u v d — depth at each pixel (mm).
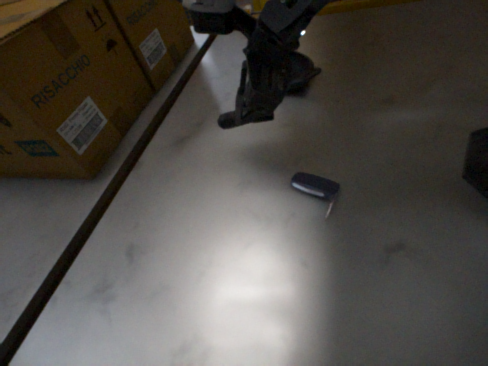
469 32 568
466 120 419
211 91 649
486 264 288
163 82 716
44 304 412
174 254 381
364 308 287
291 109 534
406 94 488
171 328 317
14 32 386
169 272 365
